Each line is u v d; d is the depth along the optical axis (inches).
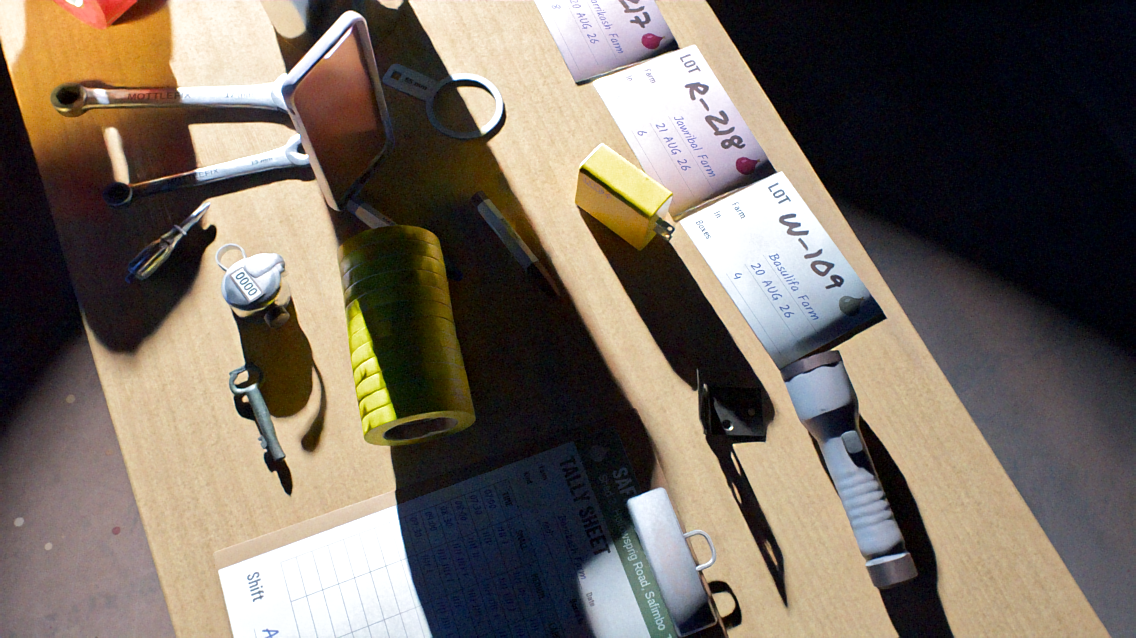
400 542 22.70
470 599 22.28
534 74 28.64
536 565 22.69
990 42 75.68
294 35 27.41
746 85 29.02
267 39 28.47
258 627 21.72
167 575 22.24
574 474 23.65
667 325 25.66
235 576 22.14
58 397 59.15
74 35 28.05
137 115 27.12
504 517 23.10
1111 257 68.51
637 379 24.98
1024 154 71.58
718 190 27.36
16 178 64.96
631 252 26.47
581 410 24.54
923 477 24.46
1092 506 60.98
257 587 22.07
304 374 24.41
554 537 22.99
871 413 25.06
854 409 23.46
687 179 27.44
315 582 22.20
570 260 26.24
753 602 22.92
